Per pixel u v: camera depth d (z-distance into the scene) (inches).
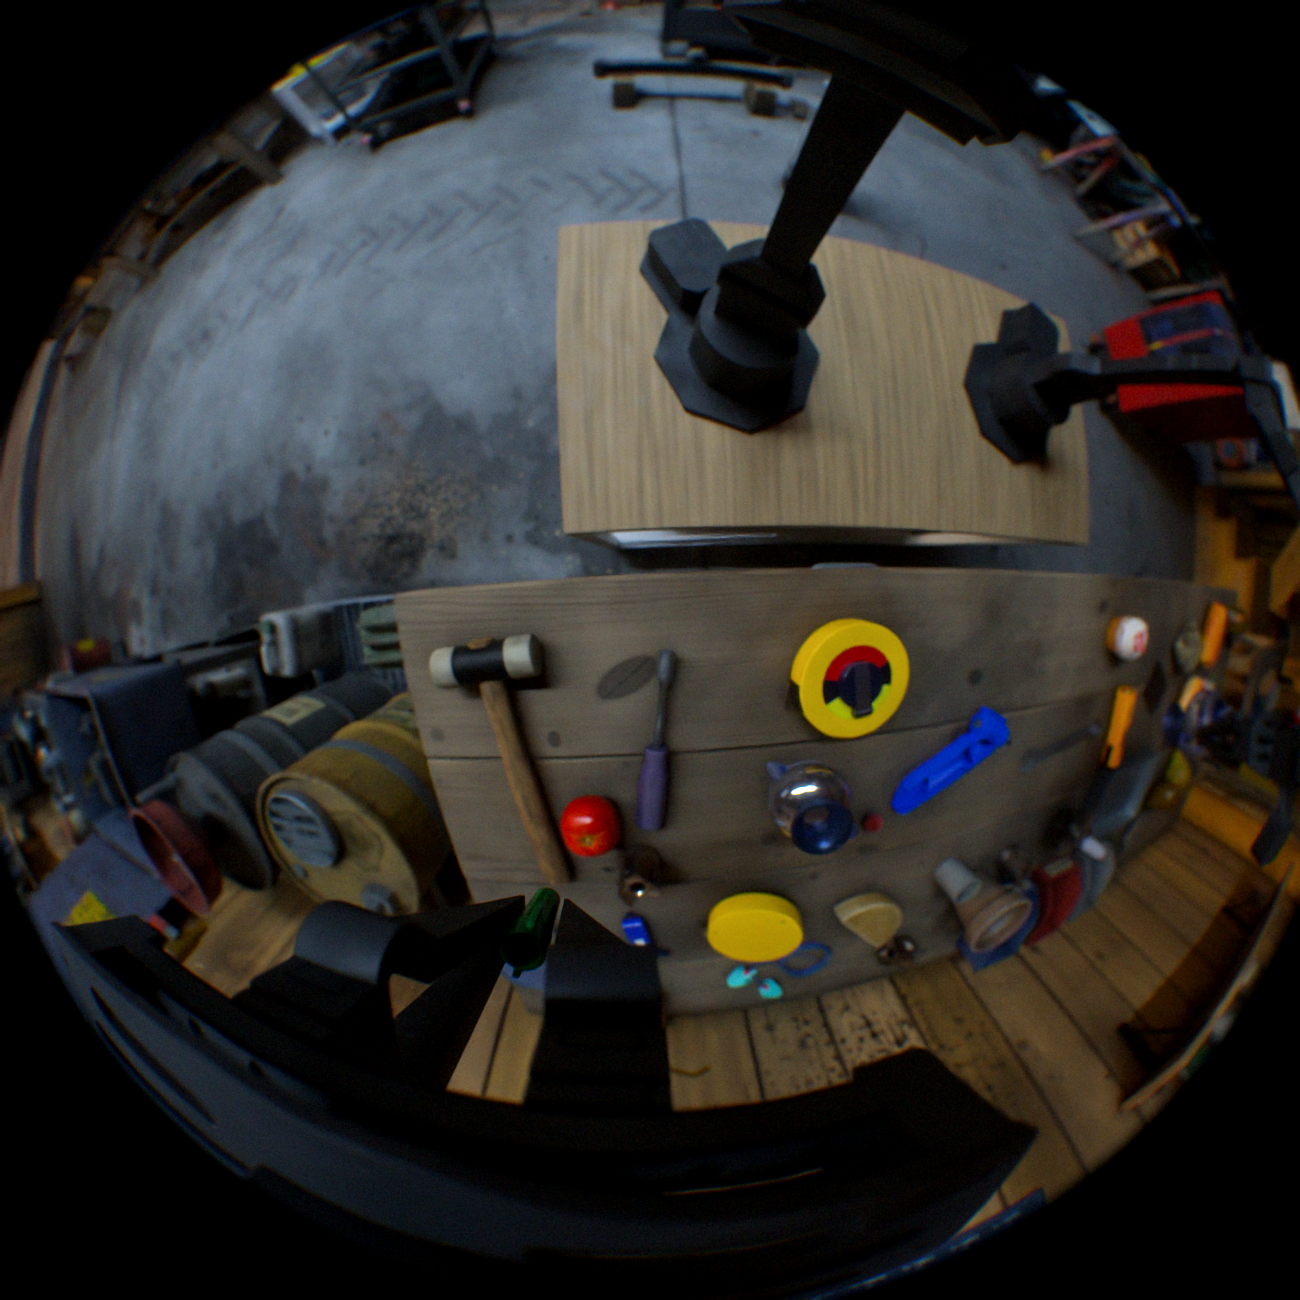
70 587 38.28
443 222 33.60
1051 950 16.95
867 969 19.51
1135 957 11.76
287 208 27.17
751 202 34.94
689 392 16.52
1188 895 12.66
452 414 41.11
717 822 15.80
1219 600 14.94
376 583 45.39
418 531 44.22
